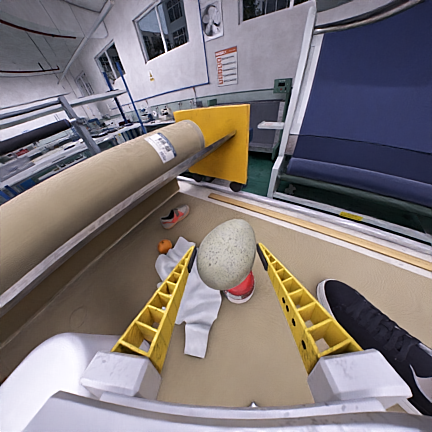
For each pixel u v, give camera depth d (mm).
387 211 1436
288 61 1959
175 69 2992
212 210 588
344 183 1103
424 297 260
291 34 1699
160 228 551
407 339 168
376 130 913
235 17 1851
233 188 623
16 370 128
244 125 411
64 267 373
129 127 1823
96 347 164
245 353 260
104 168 235
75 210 205
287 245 424
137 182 282
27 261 166
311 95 1068
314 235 438
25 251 161
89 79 4776
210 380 236
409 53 676
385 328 189
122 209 212
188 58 2683
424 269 302
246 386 224
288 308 68
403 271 310
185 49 2575
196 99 3280
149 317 72
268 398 208
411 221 1286
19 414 106
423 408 145
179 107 3694
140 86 3845
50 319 339
